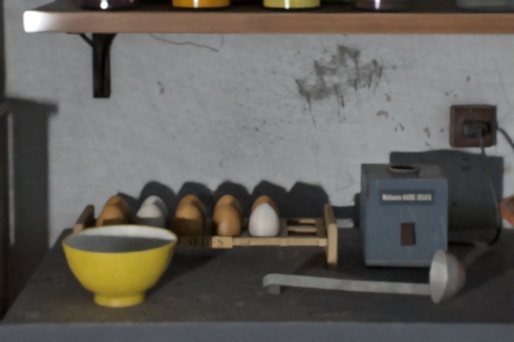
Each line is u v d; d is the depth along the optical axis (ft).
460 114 6.156
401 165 5.714
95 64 6.050
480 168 6.278
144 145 6.236
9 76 6.178
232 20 5.258
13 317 4.872
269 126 6.229
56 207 6.273
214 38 6.161
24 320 4.835
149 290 5.213
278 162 6.257
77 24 5.250
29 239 6.293
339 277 5.413
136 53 6.169
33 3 6.128
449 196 6.297
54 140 6.227
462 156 6.268
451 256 5.028
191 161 6.251
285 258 5.709
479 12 5.341
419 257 5.536
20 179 6.250
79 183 6.258
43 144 6.228
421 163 5.838
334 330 4.810
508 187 6.295
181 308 4.975
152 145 6.237
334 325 4.809
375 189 5.489
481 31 5.282
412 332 4.816
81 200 6.270
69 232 6.172
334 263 5.500
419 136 6.248
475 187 6.292
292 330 4.808
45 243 6.297
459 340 4.824
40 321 4.822
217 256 5.737
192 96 6.202
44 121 6.212
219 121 6.222
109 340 4.801
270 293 5.176
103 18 5.248
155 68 6.180
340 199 6.289
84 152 6.237
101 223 5.517
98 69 6.063
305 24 5.265
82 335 4.796
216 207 5.720
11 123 6.210
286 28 5.266
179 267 5.555
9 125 6.211
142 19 5.251
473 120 6.162
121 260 4.850
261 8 5.531
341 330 4.811
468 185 6.290
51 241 6.296
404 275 5.453
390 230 5.516
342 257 5.732
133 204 6.275
